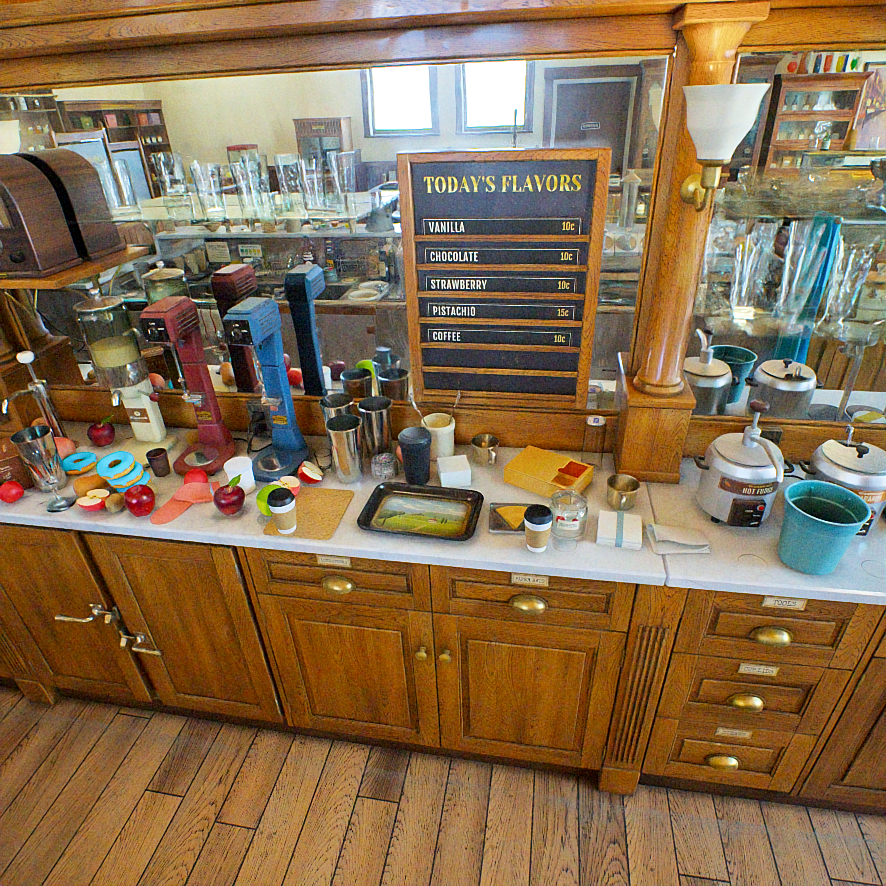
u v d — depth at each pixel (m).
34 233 1.510
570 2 1.064
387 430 1.664
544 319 1.524
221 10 1.166
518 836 1.660
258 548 1.473
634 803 1.726
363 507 1.524
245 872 1.600
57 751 1.925
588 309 1.480
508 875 1.575
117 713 2.046
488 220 1.420
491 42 1.242
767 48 1.167
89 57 1.393
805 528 1.201
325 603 1.537
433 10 1.107
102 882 1.584
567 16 1.176
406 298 1.550
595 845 1.631
